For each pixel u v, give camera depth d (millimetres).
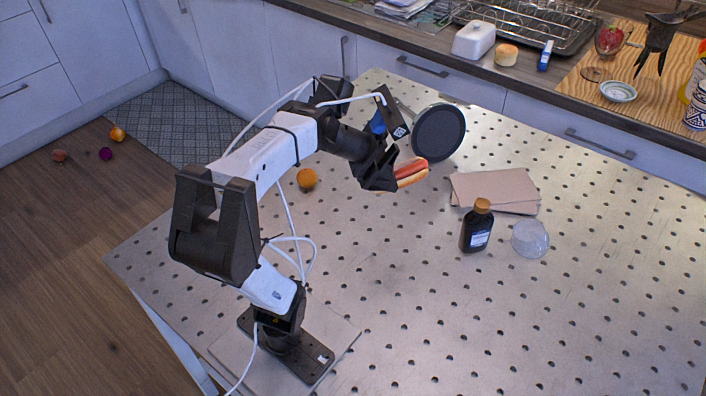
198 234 527
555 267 958
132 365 1687
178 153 2534
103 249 2079
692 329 849
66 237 2136
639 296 903
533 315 882
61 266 2017
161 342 1750
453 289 928
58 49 2410
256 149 574
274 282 683
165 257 1006
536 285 929
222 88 2558
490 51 1440
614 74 1324
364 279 952
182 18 2401
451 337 855
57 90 2498
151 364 1688
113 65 2683
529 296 912
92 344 1750
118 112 2832
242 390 796
